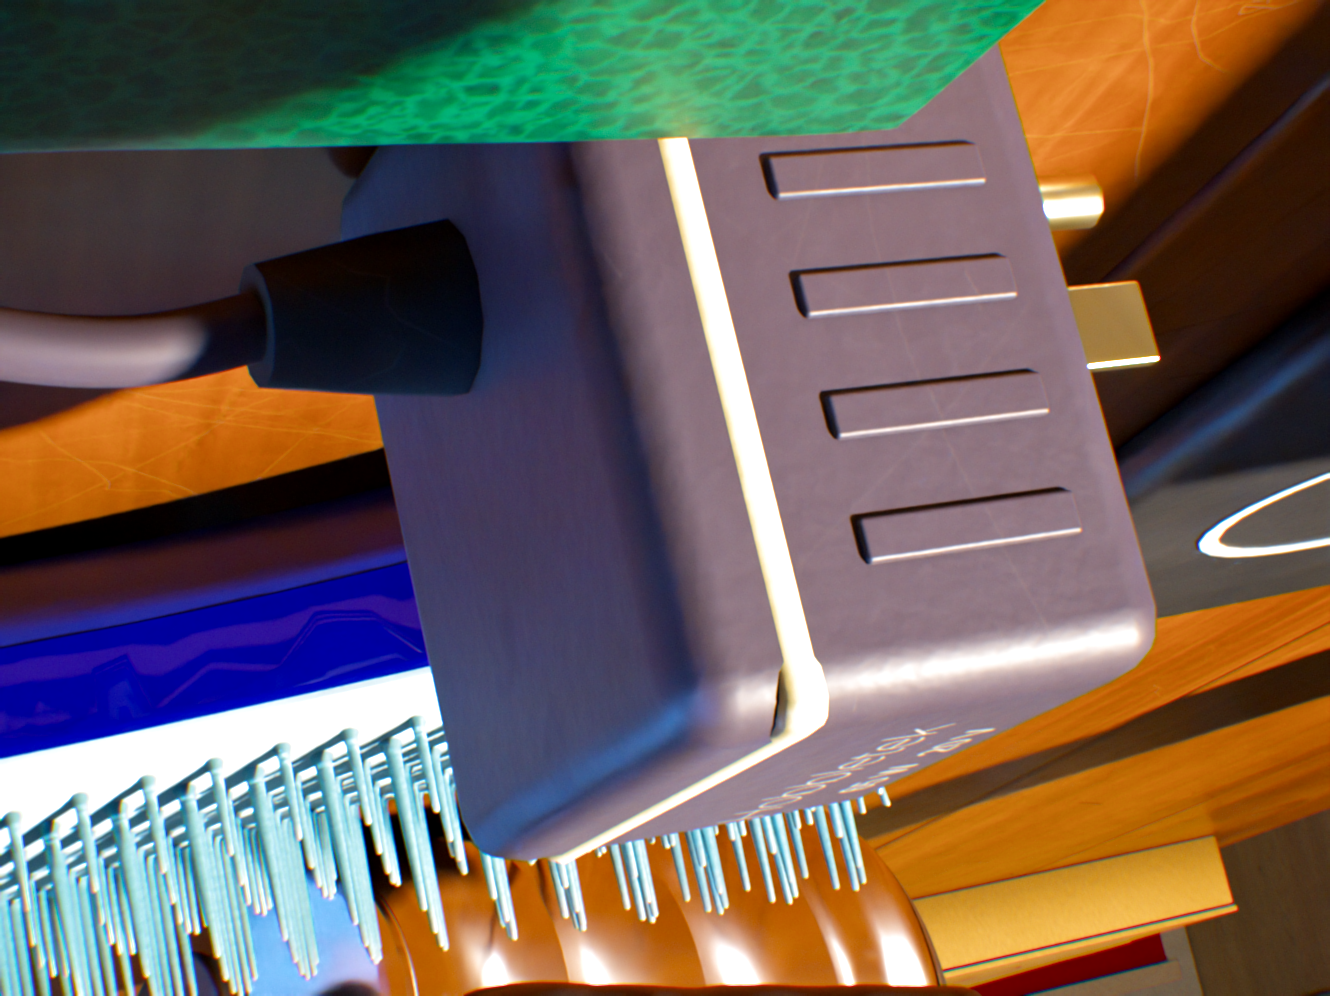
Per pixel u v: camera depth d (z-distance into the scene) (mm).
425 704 266
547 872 554
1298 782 1101
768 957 559
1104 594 163
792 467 158
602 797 168
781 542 155
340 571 265
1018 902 1265
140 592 265
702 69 133
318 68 122
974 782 767
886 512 159
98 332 165
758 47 132
